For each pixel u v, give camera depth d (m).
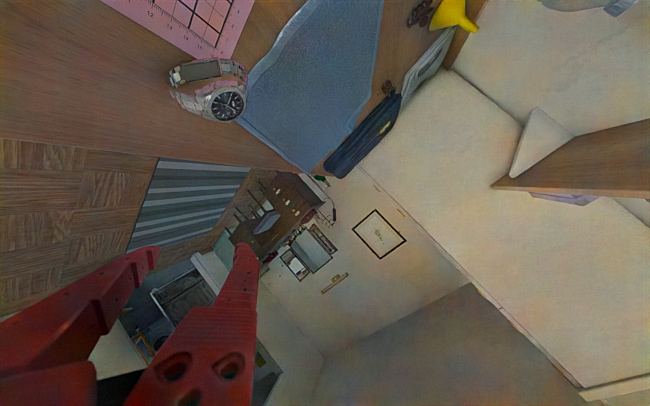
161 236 1.742
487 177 0.750
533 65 0.517
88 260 1.367
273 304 2.847
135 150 0.201
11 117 0.129
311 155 0.537
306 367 2.515
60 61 0.125
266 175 2.269
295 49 0.235
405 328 2.055
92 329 0.056
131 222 1.374
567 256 0.701
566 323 0.734
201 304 2.651
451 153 0.782
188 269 2.840
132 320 2.847
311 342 2.832
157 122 0.195
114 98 0.157
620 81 0.409
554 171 0.512
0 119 0.126
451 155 0.783
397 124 0.838
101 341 1.446
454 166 0.785
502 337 1.289
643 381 0.672
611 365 0.705
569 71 0.465
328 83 0.337
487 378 1.167
